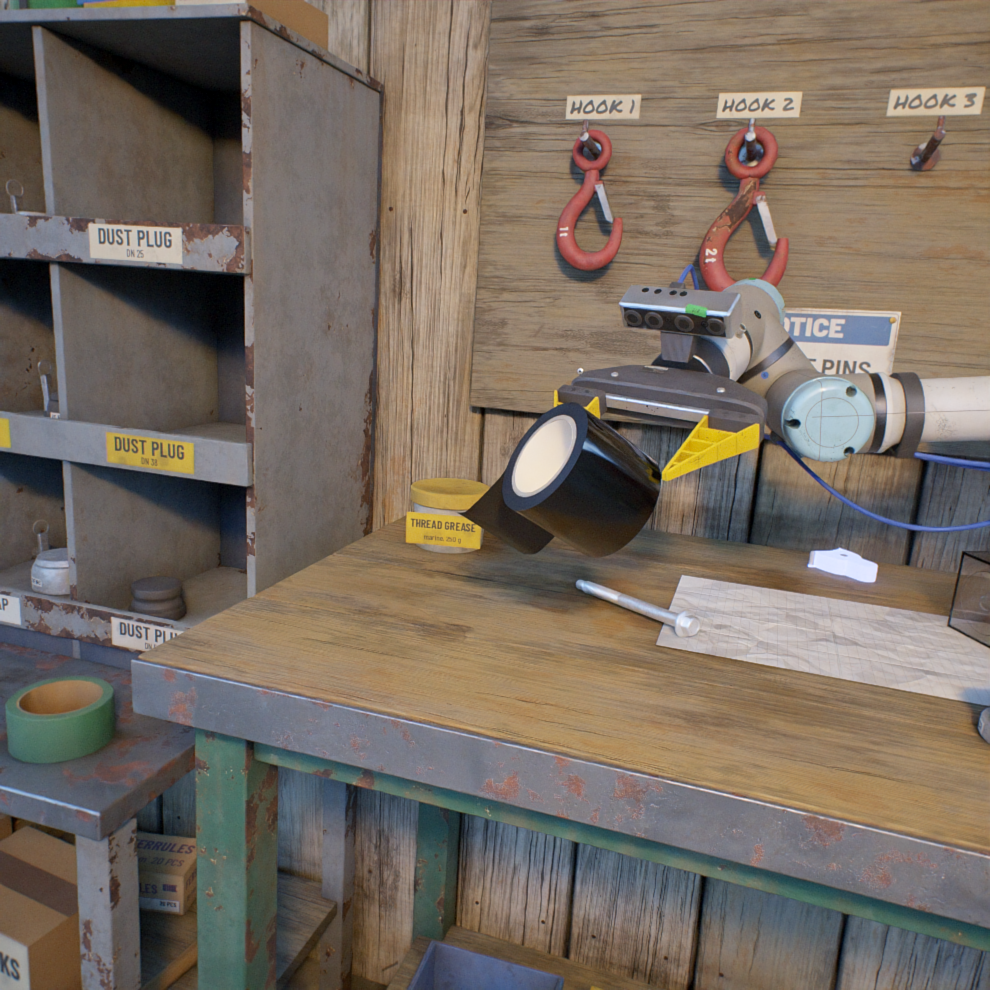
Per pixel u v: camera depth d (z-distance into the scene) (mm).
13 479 1260
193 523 1261
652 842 599
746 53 959
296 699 605
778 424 668
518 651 700
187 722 642
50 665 1065
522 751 556
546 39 1023
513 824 632
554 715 596
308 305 1006
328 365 1069
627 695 634
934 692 673
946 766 564
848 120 940
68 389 1008
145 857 1333
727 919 1217
